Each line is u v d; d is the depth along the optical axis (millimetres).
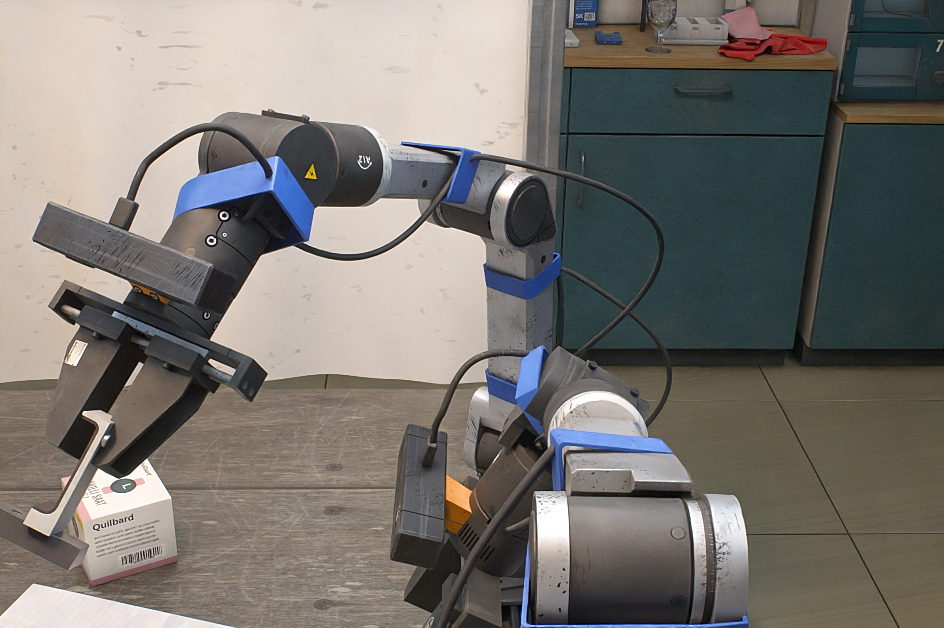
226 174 760
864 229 3176
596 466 568
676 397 3236
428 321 1576
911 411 3193
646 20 3278
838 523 2723
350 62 1436
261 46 1411
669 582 522
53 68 1421
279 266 1537
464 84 1442
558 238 3154
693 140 3054
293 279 1552
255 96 1436
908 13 3255
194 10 1405
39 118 1446
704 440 3037
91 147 1451
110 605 1187
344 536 1298
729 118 3033
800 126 3049
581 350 1108
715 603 522
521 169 1482
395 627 1166
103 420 711
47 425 732
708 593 523
